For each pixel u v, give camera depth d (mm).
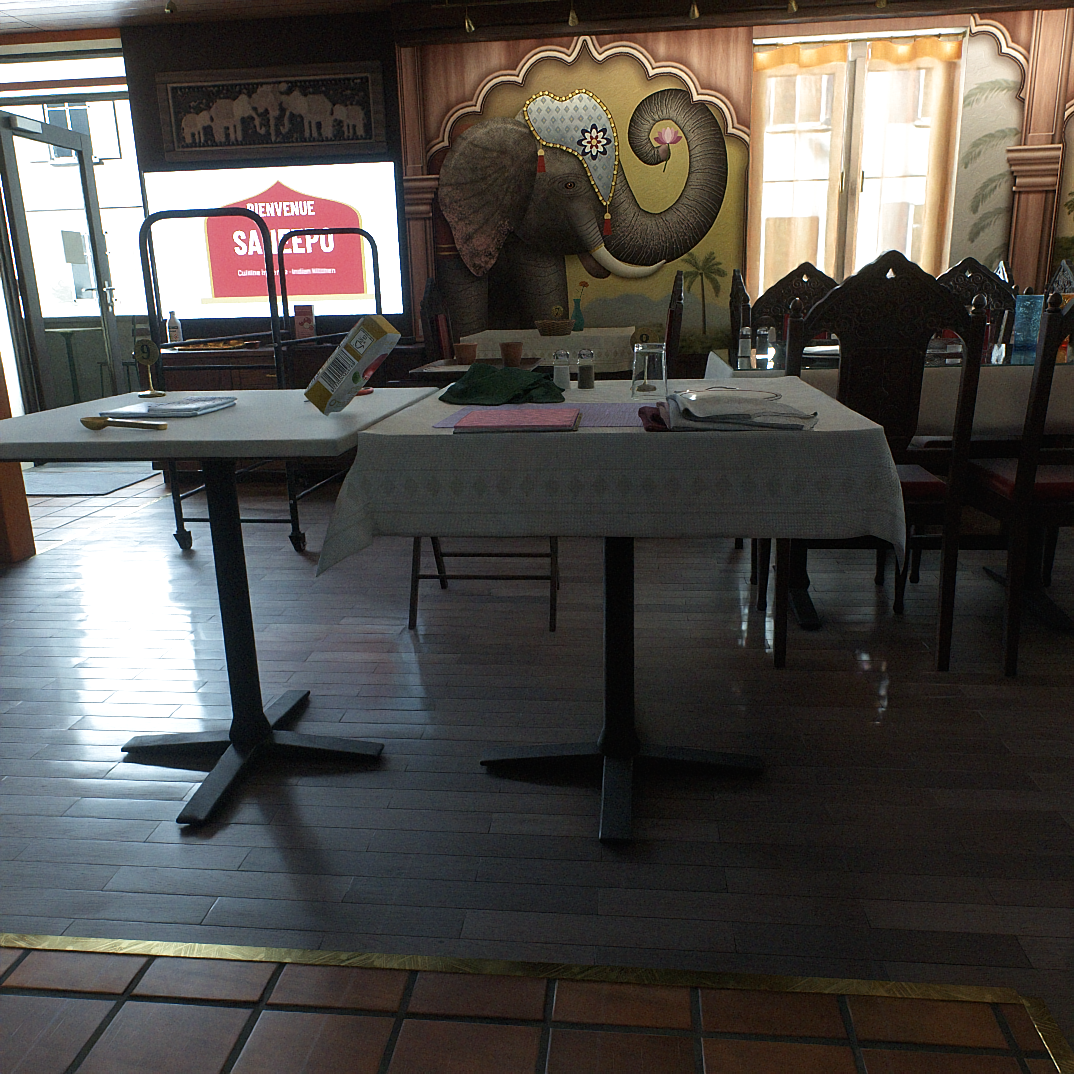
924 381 2323
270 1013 1275
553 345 4042
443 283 4866
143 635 2720
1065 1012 1237
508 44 4526
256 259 4879
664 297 4763
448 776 1882
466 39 4473
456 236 4795
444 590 3052
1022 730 2007
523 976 1329
